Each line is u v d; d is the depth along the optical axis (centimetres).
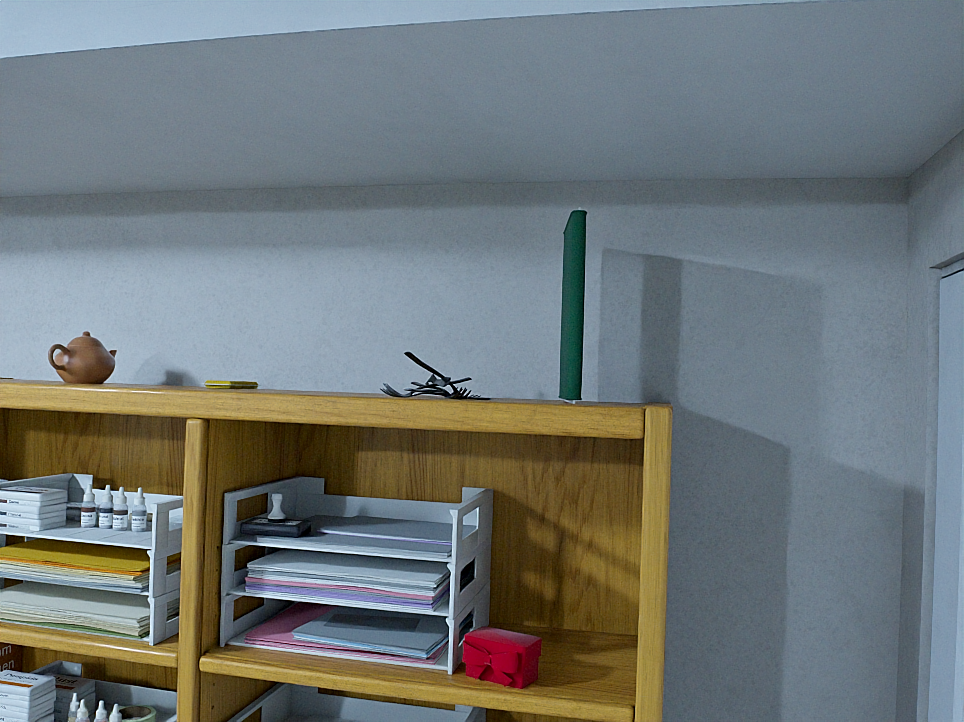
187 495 108.8
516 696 99.1
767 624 123.5
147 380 148.1
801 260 124.6
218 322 145.4
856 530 121.3
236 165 129.3
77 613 114.9
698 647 125.5
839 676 120.9
